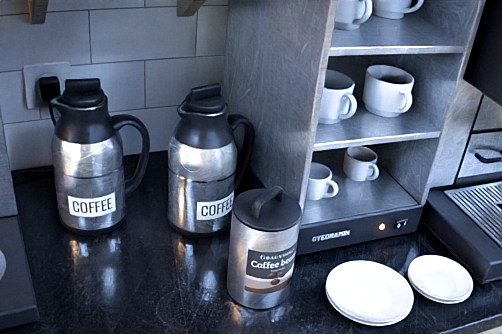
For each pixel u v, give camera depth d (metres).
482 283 1.068
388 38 0.888
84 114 0.895
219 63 1.192
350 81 0.967
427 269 1.073
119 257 0.990
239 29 1.044
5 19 0.948
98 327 0.870
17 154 1.109
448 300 1.020
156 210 1.101
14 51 0.989
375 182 1.148
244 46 1.039
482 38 0.946
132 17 1.052
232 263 0.920
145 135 0.980
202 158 0.960
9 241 0.909
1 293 0.826
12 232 0.926
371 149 1.148
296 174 0.955
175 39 1.117
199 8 1.100
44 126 1.101
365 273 1.032
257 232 0.856
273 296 0.942
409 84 0.992
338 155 1.204
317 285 1.017
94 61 1.070
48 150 1.135
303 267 1.046
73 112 0.891
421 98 1.048
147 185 1.156
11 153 1.102
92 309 0.894
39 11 0.892
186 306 0.931
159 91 1.170
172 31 1.104
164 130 1.230
